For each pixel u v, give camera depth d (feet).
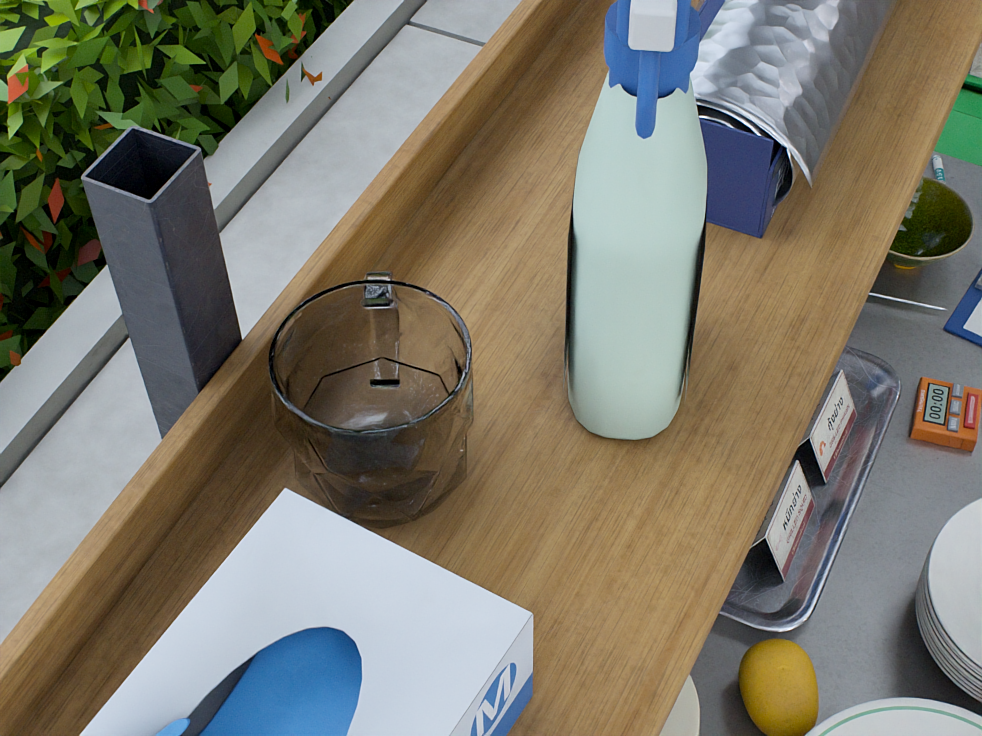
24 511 7.905
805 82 2.593
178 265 2.083
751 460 2.321
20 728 2.038
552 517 2.261
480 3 10.697
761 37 2.615
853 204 2.685
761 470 2.308
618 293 2.078
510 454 2.339
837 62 2.670
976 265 5.021
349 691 1.916
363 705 1.812
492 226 2.665
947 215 5.005
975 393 4.581
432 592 1.914
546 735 2.029
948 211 5.002
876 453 4.439
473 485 2.302
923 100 2.871
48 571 7.657
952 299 4.921
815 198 2.696
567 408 2.395
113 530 2.104
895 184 2.717
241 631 1.881
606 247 2.020
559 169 2.758
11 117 8.134
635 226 1.990
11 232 8.745
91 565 2.071
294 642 1.961
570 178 2.741
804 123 2.554
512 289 2.565
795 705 3.803
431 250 2.629
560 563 2.208
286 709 1.900
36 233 8.815
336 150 9.698
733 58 2.574
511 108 2.873
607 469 2.316
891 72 2.928
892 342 4.805
